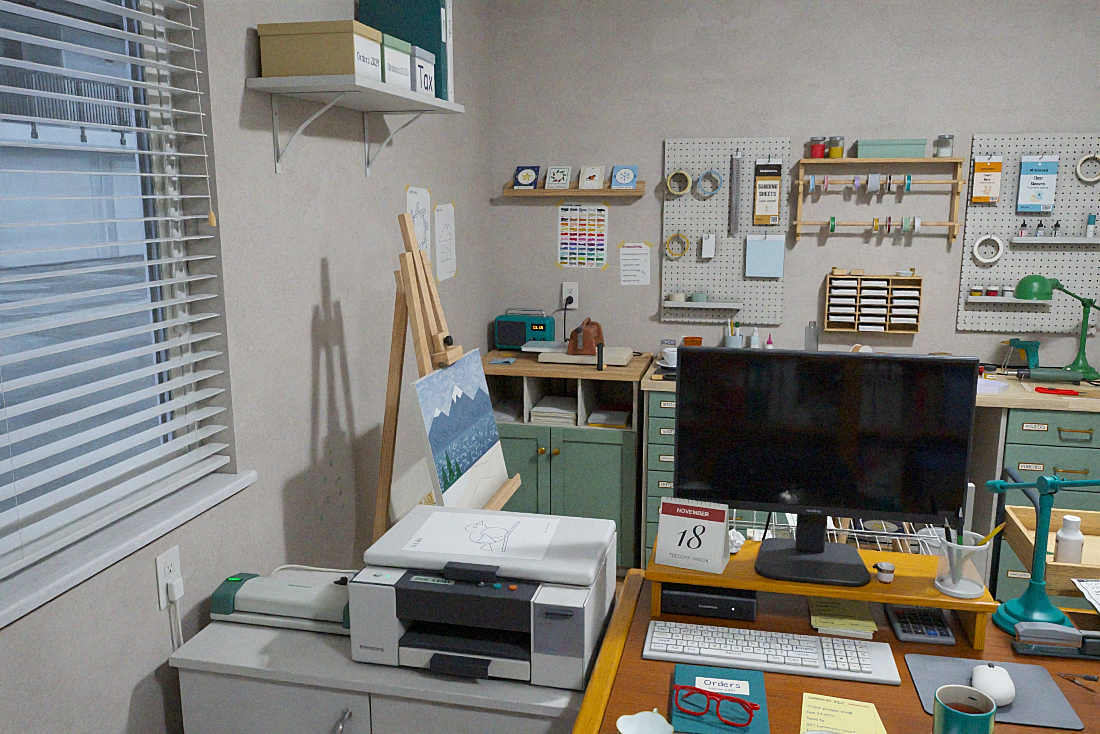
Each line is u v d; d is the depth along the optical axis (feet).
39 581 4.896
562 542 5.829
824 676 4.933
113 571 5.474
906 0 11.190
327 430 8.174
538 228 12.794
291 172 7.353
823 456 5.539
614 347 12.252
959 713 4.033
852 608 5.691
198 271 6.509
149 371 5.837
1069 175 11.076
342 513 8.550
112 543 5.424
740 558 5.790
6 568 4.725
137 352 5.727
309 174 7.648
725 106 11.911
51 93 4.886
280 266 7.245
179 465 6.176
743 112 11.874
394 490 9.608
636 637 5.395
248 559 6.961
